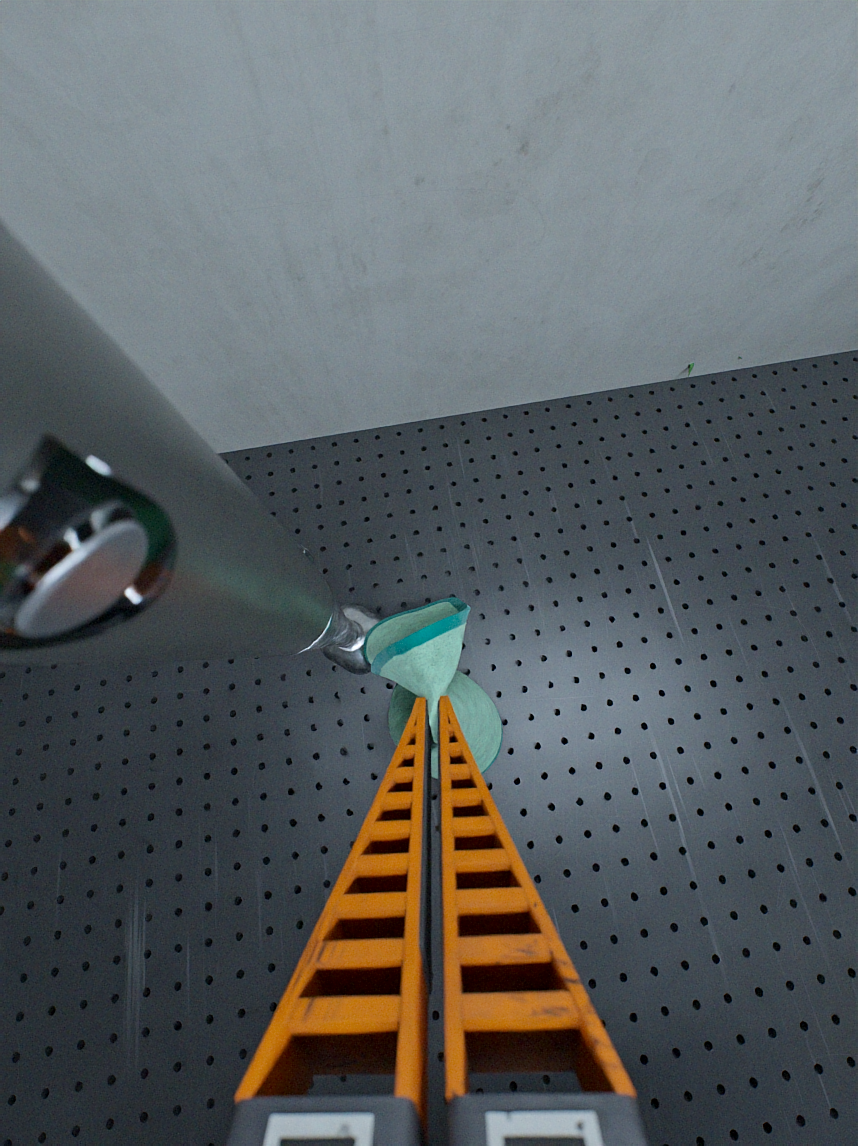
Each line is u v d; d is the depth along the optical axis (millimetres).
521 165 327
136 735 371
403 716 234
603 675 379
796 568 401
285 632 145
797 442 441
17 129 258
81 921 330
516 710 369
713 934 317
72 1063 304
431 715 159
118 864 341
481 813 125
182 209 315
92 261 338
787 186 382
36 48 230
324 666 384
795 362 472
